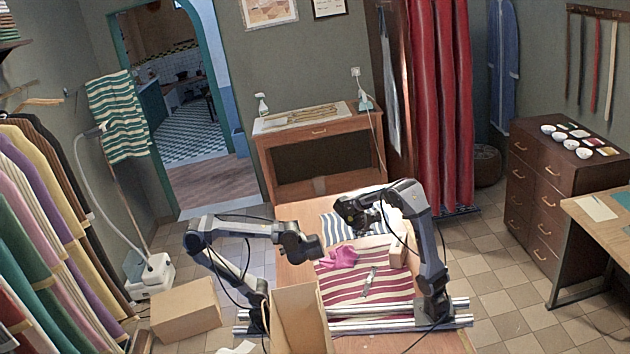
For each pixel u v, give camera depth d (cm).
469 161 274.1
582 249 222.8
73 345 156.4
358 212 137.7
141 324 273.6
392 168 347.6
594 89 206.2
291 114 332.8
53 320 147.0
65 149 240.7
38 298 133.2
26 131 144.4
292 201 355.4
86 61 278.4
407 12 218.1
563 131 228.6
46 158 153.6
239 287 121.0
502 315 233.3
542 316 226.0
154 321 244.6
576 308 224.8
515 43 279.5
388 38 257.3
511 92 310.7
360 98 318.7
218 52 454.4
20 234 125.4
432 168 270.8
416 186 109.3
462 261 280.9
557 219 219.5
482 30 330.5
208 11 425.2
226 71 468.8
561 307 228.3
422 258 114.0
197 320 252.6
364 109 312.6
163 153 585.1
